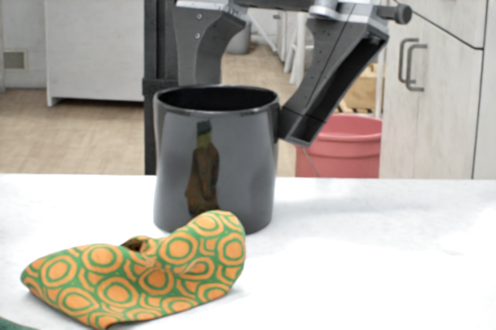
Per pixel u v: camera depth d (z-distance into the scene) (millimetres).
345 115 3079
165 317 467
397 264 539
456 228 598
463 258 549
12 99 4366
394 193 665
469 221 611
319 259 545
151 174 919
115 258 469
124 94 4152
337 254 552
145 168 918
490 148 1731
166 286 484
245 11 647
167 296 481
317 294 497
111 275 470
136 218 605
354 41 566
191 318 467
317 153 2851
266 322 464
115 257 469
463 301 491
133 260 470
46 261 474
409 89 2057
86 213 612
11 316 463
